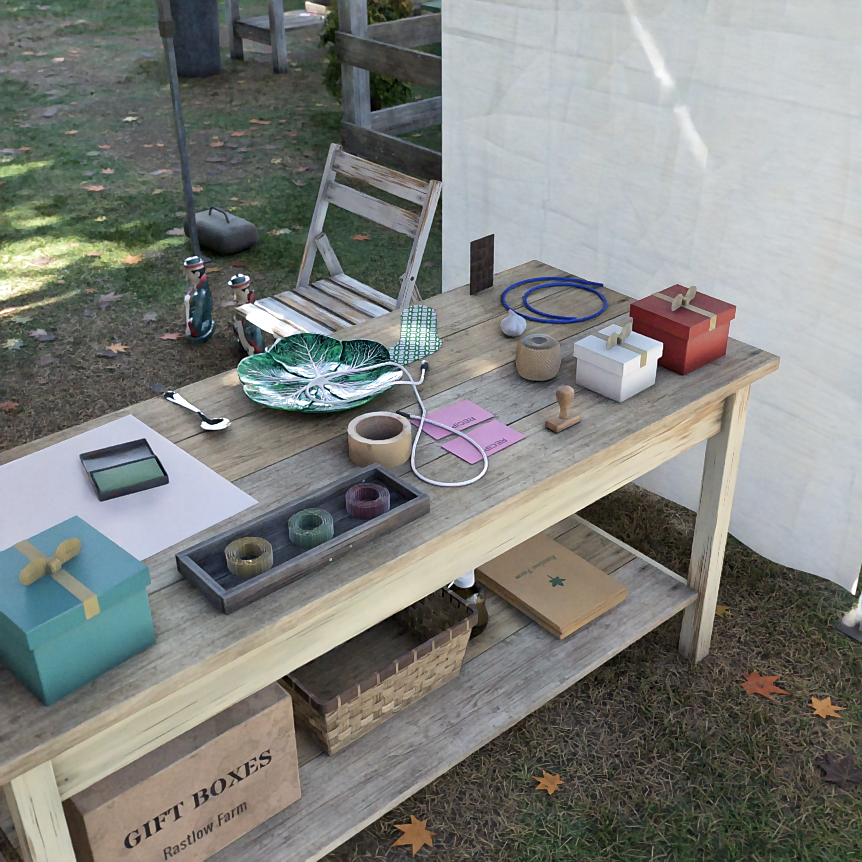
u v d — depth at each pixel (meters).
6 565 1.373
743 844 2.051
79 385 3.620
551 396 1.981
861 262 2.275
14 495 1.723
